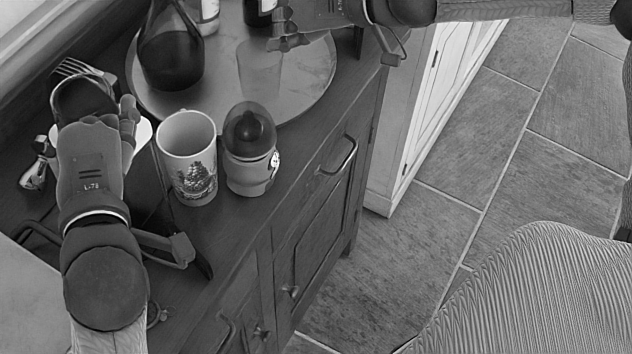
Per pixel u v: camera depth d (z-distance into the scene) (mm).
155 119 930
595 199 2107
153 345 761
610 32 2606
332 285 1758
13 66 827
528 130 2206
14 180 828
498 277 551
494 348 503
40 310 702
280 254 1110
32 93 852
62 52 876
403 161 1713
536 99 2293
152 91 951
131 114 575
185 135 830
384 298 1771
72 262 472
